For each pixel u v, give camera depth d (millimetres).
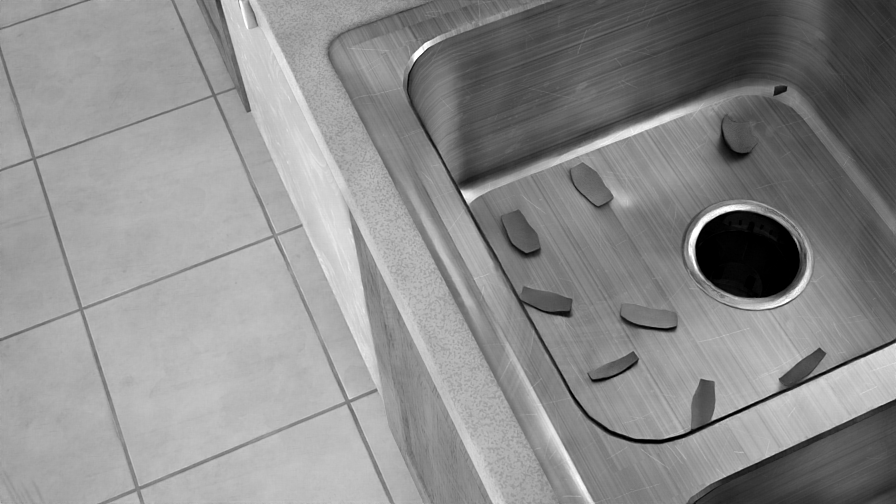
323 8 897
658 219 1008
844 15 976
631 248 994
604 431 701
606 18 936
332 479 1653
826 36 1007
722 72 1064
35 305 1822
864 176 1020
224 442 1688
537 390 715
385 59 863
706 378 926
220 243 1873
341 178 819
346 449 1676
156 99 2039
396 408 1389
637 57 993
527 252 985
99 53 2101
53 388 1744
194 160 1964
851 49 982
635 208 1015
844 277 972
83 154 1979
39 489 1659
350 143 826
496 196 1027
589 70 979
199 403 1723
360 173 811
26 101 2046
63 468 1674
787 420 699
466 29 880
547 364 725
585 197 1023
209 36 2114
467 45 892
